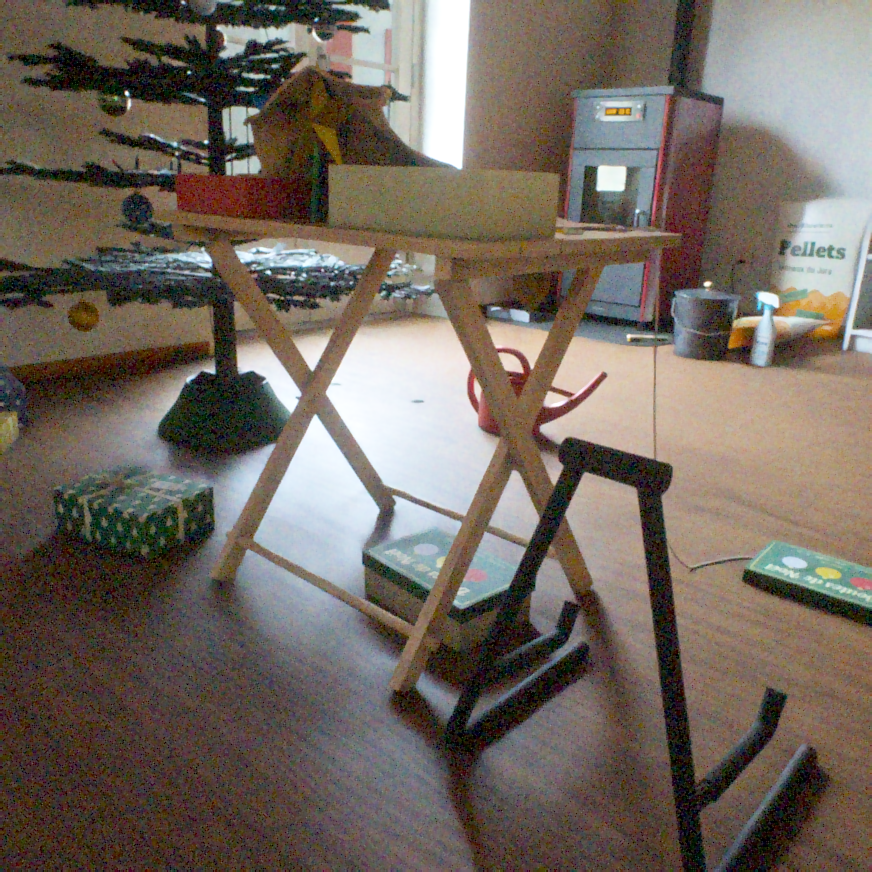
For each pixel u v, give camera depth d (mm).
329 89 959
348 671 1035
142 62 1442
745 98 3725
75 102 2245
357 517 1504
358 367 2689
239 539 1248
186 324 2671
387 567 1171
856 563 1403
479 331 901
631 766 887
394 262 2220
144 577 1251
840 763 905
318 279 1837
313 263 2106
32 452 1770
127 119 2364
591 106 3499
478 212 779
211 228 1141
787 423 2245
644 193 3409
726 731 951
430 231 821
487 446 1941
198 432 1857
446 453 1878
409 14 3414
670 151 3341
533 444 1043
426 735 922
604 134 3485
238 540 1249
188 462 1750
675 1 3851
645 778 869
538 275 1252
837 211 3459
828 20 3434
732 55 3726
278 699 974
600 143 3504
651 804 833
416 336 3263
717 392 2559
